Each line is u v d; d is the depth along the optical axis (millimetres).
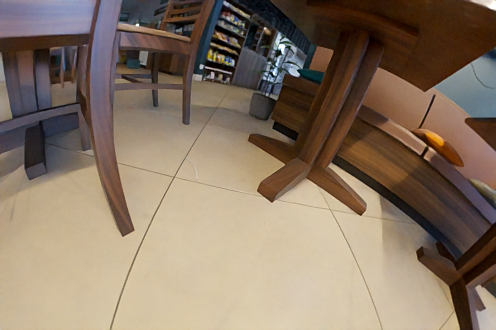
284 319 257
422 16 159
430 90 682
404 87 820
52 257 181
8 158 250
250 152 835
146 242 312
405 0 153
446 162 544
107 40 137
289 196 617
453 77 546
